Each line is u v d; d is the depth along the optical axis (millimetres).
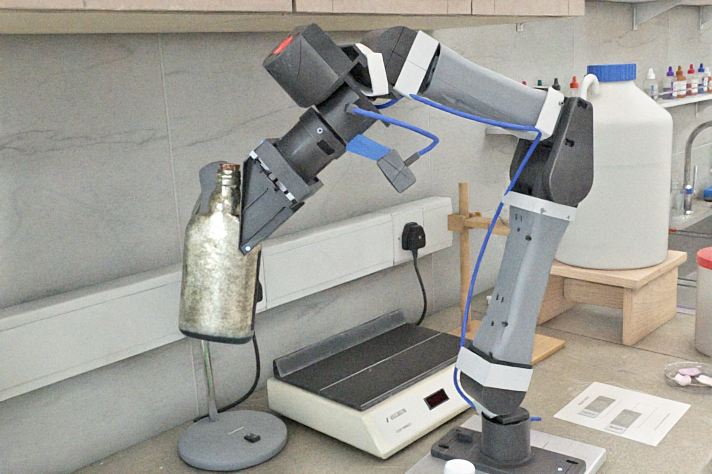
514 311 898
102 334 990
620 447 1019
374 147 791
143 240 1072
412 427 1051
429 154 1524
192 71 1099
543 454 958
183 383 1151
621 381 1221
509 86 836
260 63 1187
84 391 1033
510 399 915
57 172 970
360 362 1183
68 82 967
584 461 937
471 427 1058
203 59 1110
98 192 1014
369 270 1362
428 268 1565
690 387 1187
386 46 782
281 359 1154
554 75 1845
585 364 1294
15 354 910
